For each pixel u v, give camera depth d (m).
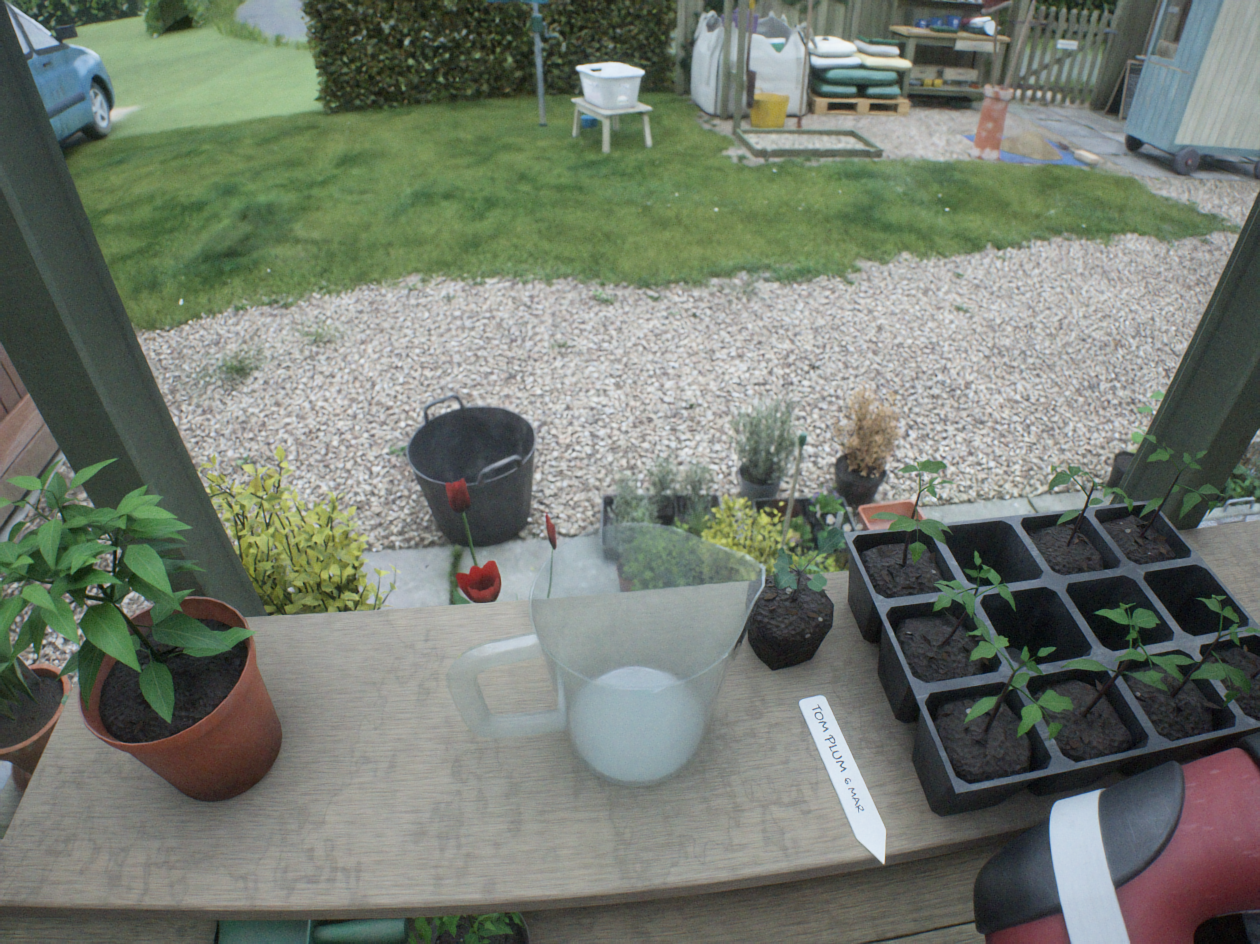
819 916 0.640
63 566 0.249
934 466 0.390
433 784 0.364
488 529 2.203
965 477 2.473
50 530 0.254
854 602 0.437
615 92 5.303
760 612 0.399
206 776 0.331
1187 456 0.383
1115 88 7.092
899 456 2.567
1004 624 0.404
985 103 5.338
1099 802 0.272
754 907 0.651
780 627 0.392
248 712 0.336
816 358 3.086
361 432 2.752
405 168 5.408
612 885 0.322
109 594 0.284
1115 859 0.245
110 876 0.318
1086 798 0.281
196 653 0.324
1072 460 2.517
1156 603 0.375
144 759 0.311
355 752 0.378
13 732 0.854
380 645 0.434
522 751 0.379
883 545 0.428
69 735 0.379
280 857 0.331
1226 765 0.248
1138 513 0.444
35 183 0.288
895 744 0.373
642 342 3.217
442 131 6.264
